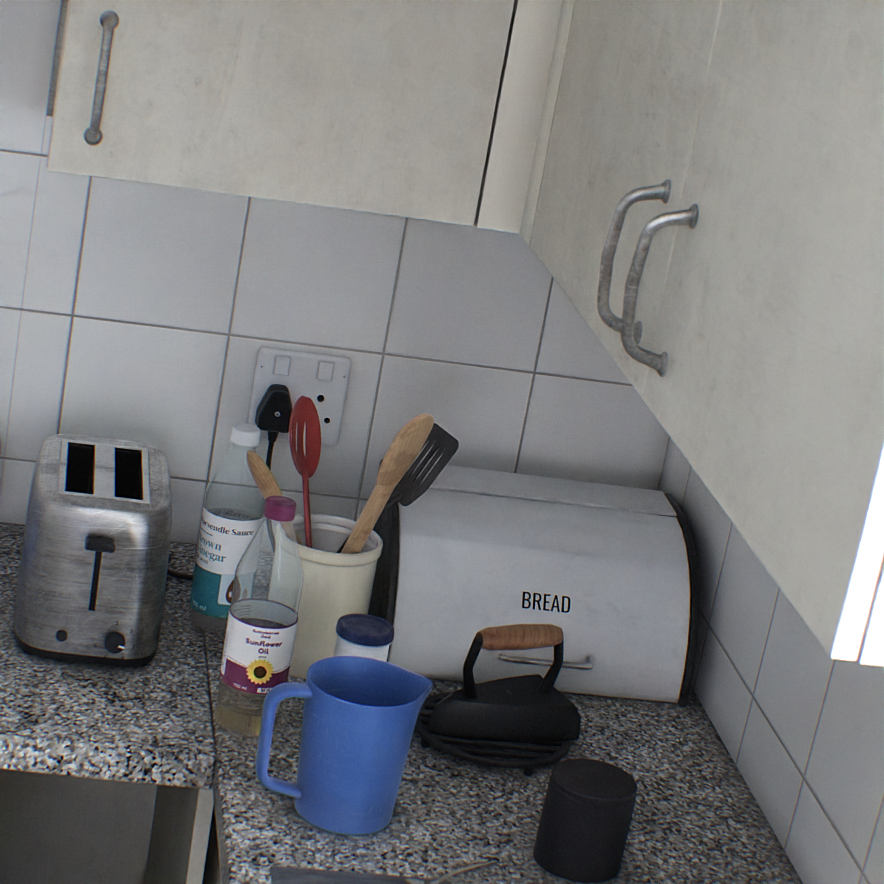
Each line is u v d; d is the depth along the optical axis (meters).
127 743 2.239
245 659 2.275
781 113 1.560
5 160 2.606
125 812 2.908
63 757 2.220
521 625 2.367
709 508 2.656
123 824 2.914
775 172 1.559
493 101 2.343
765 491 1.504
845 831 2.100
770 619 2.393
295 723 2.358
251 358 2.736
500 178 2.375
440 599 2.520
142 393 2.730
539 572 2.557
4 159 2.605
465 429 2.810
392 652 2.511
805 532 1.416
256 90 2.301
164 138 2.303
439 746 2.331
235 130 2.312
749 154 1.624
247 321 2.720
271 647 2.272
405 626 2.510
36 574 2.362
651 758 2.428
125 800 2.902
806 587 1.402
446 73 2.325
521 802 2.270
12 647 2.410
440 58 2.319
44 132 2.602
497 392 2.800
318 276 2.714
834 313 1.410
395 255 2.720
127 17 2.254
